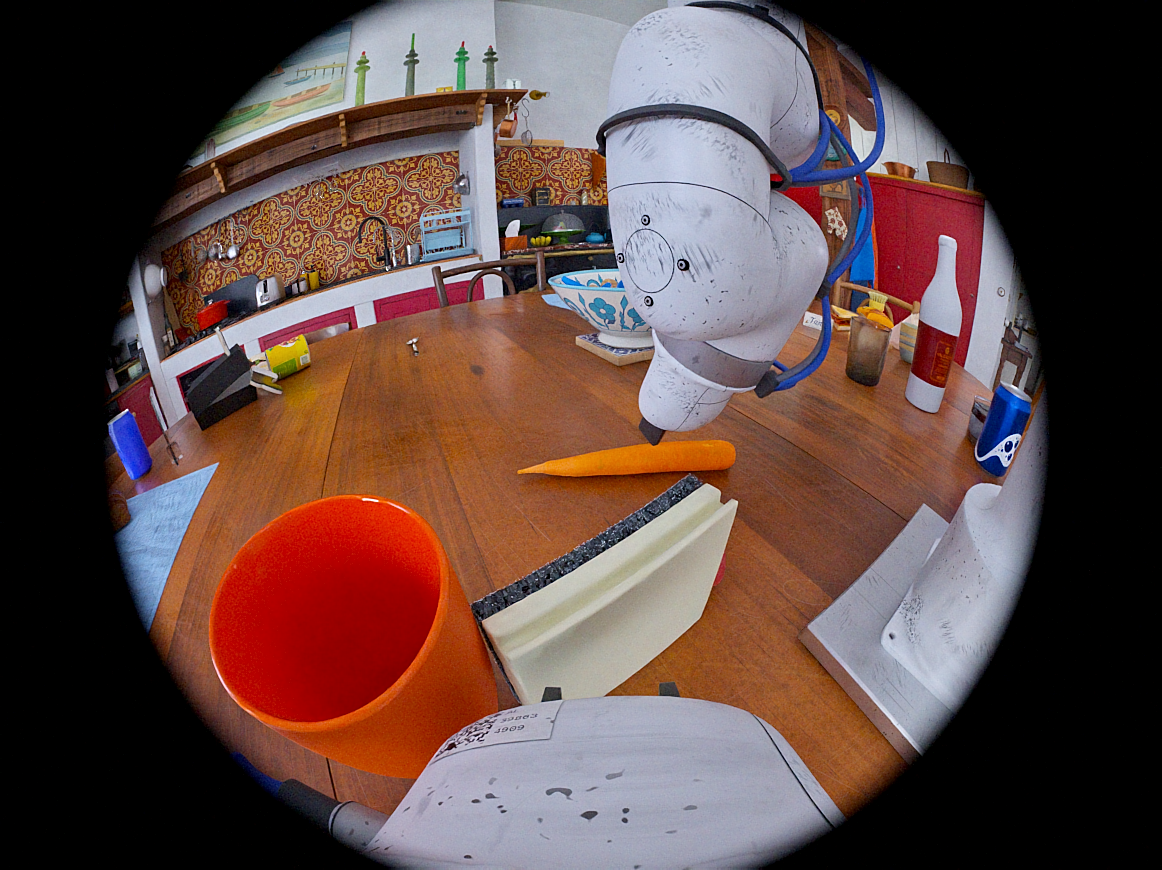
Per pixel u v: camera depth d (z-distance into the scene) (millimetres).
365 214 1920
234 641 63
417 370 580
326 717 84
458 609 87
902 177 1611
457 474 329
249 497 292
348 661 123
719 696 148
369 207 1909
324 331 971
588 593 118
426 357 637
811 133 110
